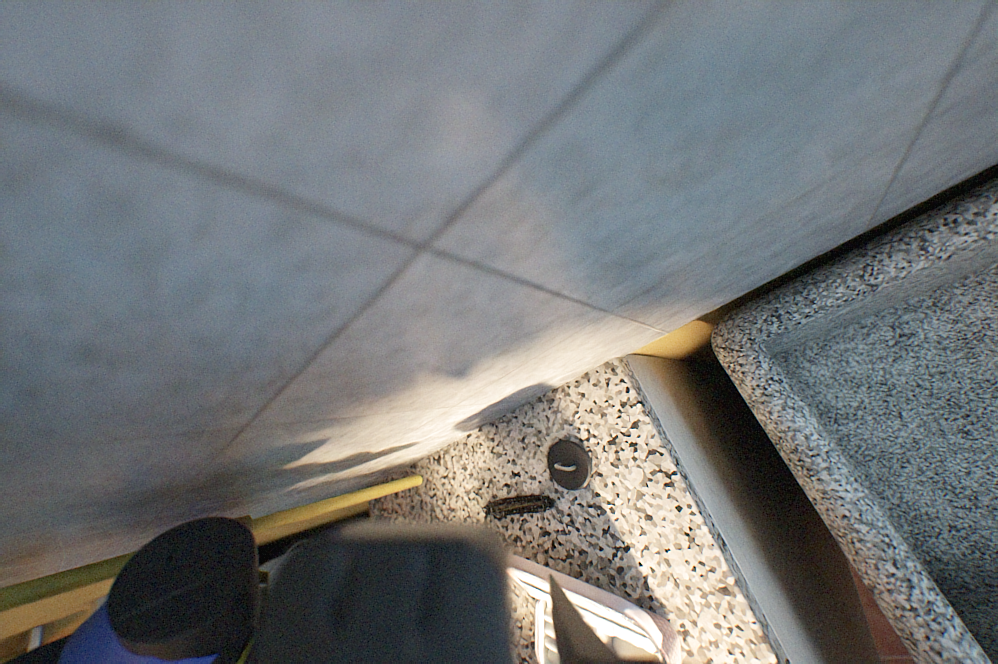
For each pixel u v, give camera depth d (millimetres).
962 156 198
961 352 462
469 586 66
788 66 96
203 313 101
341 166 77
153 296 90
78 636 181
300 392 170
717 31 79
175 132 61
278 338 125
